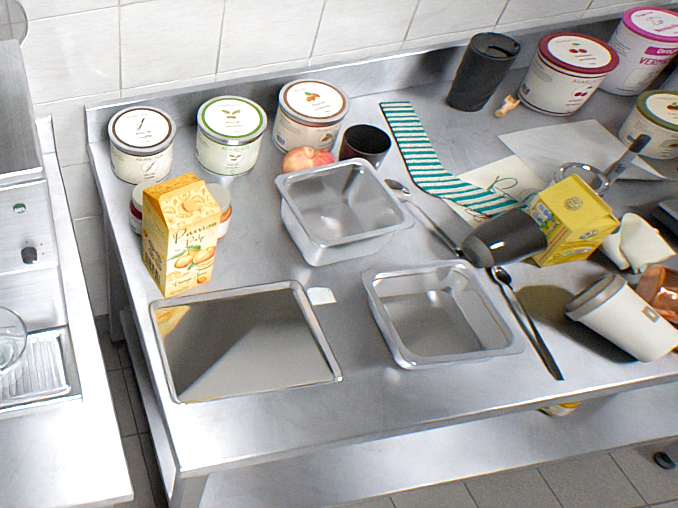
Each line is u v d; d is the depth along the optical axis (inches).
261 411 35.84
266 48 49.13
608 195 43.87
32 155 29.00
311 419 35.27
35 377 36.26
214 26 46.78
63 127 51.99
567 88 47.39
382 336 38.26
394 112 51.28
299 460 57.59
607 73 46.31
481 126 49.55
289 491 55.90
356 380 36.55
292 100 47.45
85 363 38.88
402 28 49.79
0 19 43.50
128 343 67.28
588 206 37.41
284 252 43.13
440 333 38.01
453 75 53.15
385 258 42.04
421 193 45.53
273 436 34.83
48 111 50.44
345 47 50.33
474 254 39.95
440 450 57.05
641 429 56.68
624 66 48.85
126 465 34.54
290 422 35.26
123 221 46.34
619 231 38.97
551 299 38.89
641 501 60.52
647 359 34.63
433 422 34.67
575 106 48.62
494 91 49.39
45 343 37.69
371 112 51.81
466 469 55.77
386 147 44.69
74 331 40.47
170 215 36.23
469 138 48.79
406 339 37.95
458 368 36.47
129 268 43.43
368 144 46.43
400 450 57.37
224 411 36.03
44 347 37.52
